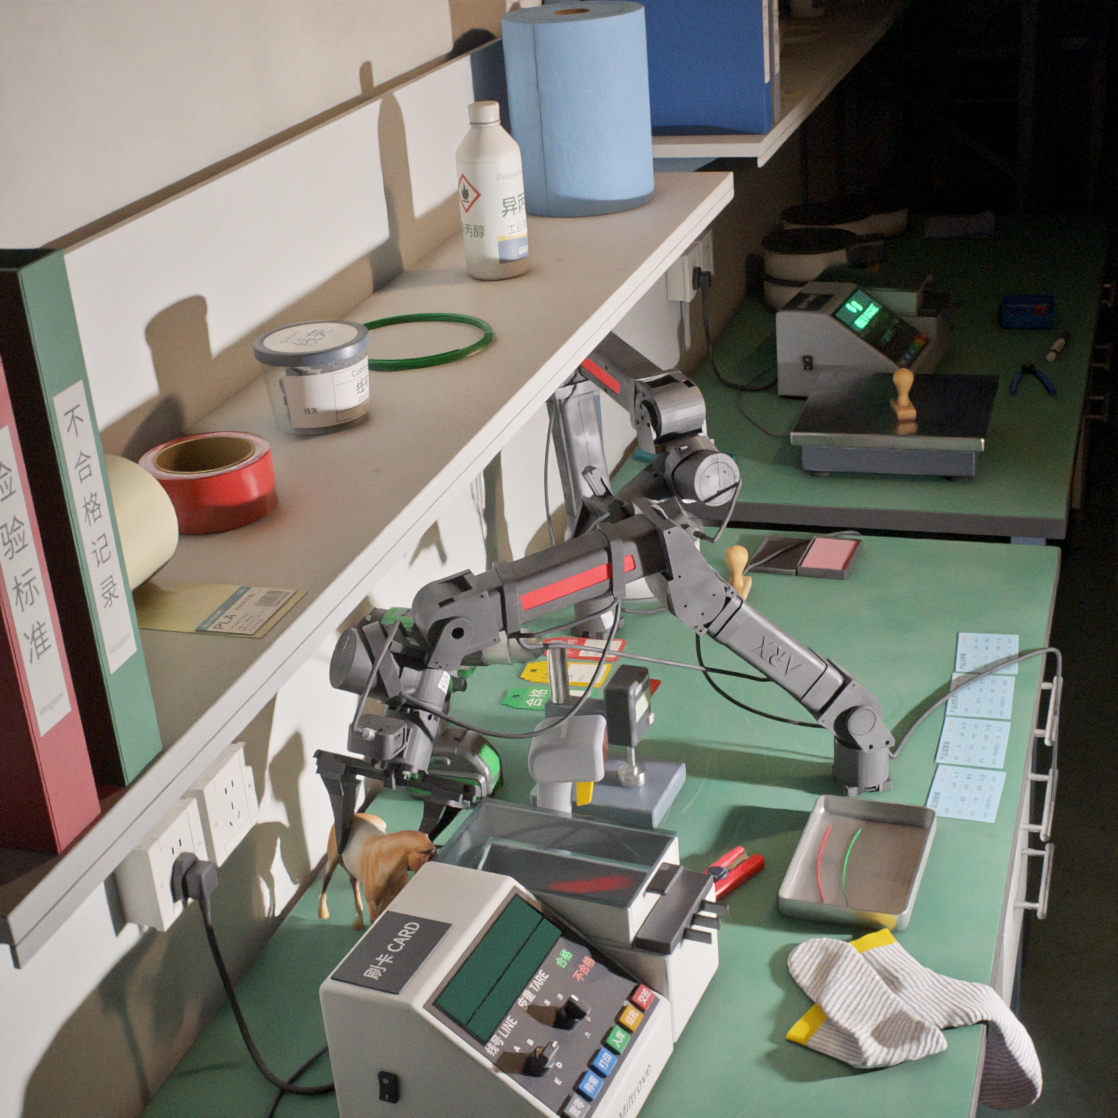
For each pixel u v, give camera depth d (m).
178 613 1.259
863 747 1.930
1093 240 3.952
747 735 2.115
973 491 2.726
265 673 1.196
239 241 1.692
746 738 2.109
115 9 1.512
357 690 1.722
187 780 1.105
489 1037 1.459
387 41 2.040
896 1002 1.635
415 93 2.066
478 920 1.546
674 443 2.048
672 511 1.993
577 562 1.745
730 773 2.040
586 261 2.039
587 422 2.275
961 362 3.275
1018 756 2.025
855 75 4.779
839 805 1.937
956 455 2.733
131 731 1.048
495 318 1.861
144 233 1.533
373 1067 1.494
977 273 3.789
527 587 1.736
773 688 2.214
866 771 1.960
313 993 1.733
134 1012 1.599
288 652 1.226
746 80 2.579
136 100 1.551
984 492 2.720
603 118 2.186
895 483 2.779
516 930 1.556
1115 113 9.187
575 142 2.194
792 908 1.773
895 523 2.698
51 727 0.970
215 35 1.672
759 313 3.650
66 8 1.445
